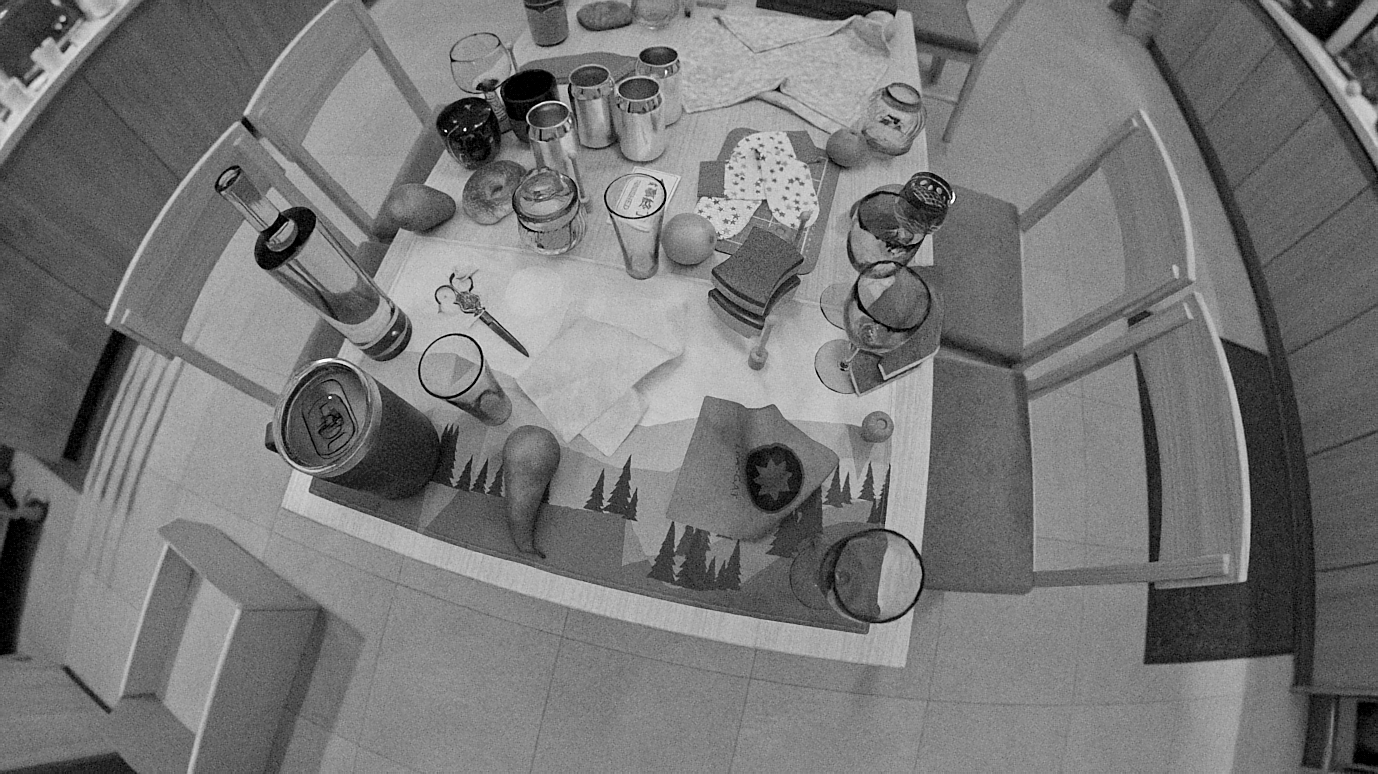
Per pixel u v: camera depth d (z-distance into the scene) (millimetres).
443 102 1794
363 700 1048
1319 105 1052
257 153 737
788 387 591
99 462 1239
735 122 751
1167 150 1820
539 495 513
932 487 826
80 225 1094
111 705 939
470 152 669
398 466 472
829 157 723
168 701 976
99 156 1095
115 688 964
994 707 1048
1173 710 990
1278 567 1109
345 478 421
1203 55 1702
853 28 841
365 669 1077
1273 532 1157
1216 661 1028
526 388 576
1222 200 1726
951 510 811
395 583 1162
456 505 538
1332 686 781
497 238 669
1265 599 1075
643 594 508
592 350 582
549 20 774
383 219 1033
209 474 1246
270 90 740
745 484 522
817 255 656
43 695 735
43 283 993
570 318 614
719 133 741
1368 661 685
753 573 516
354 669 1075
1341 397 1024
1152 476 1253
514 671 1096
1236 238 1640
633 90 658
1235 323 1468
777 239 568
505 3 2070
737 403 540
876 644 488
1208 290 1520
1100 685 1045
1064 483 1257
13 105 728
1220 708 968
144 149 1274
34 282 957
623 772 1013
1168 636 1071
